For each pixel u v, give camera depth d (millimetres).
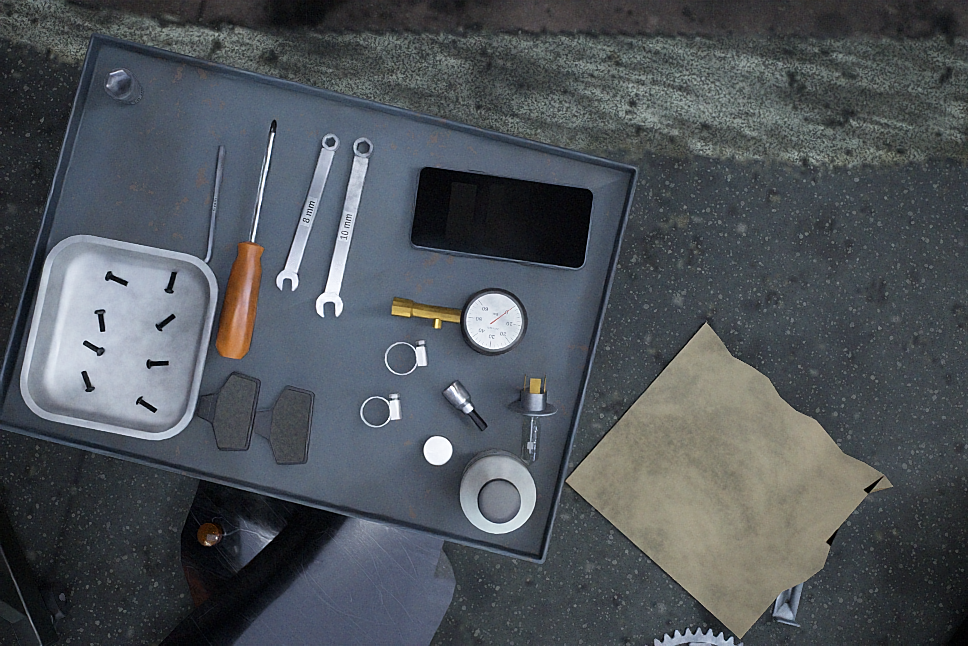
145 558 1557
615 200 961
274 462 948
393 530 1484
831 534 1521
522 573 1558
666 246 1583
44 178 1585
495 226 950
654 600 1557
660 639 1554
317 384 952
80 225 959
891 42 1601
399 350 954
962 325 1579
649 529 1557
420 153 963
